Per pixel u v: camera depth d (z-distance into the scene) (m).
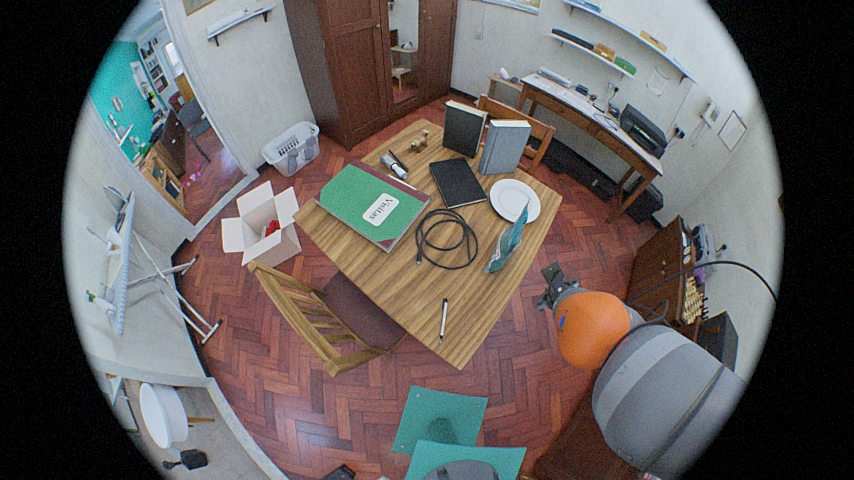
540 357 1.105
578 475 0.394
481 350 1.149
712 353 0.231
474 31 1.743
